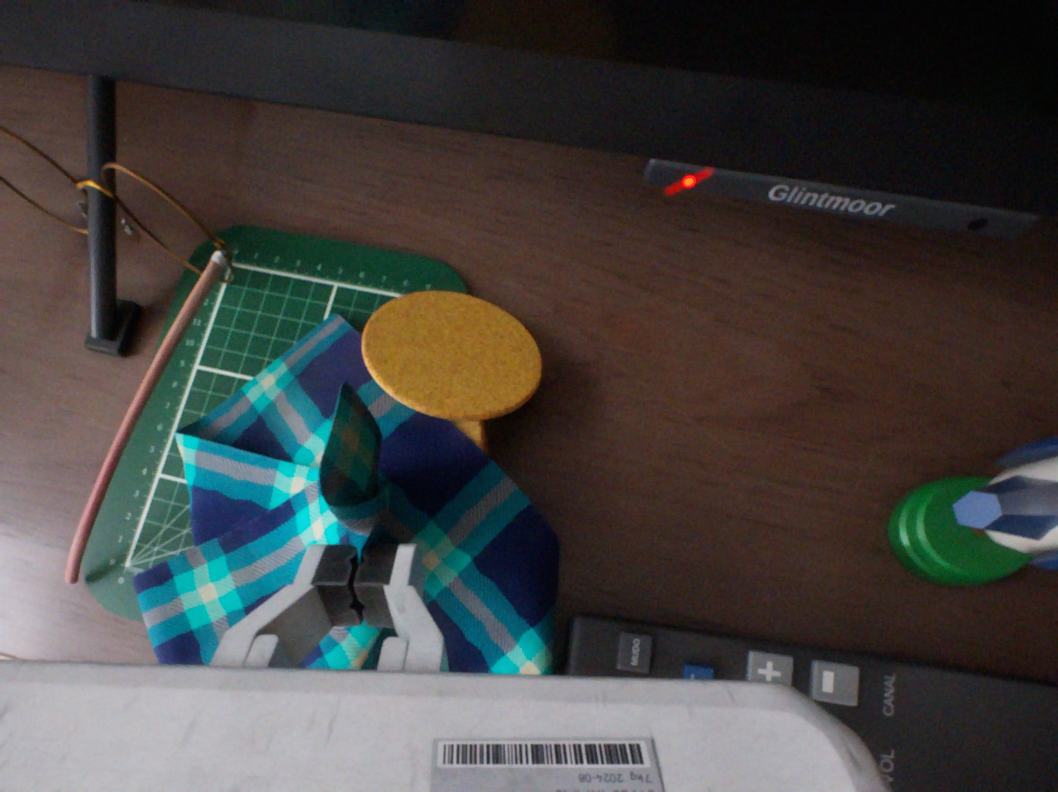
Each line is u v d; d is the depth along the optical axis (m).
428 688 0.099
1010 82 0.129
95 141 0.203
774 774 0.082
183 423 0.221
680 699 0.093
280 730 0.095
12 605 0.218
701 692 0.094
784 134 0.154
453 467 0.187
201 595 0.195
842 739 0.084
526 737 0.090
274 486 0.195
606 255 0.219
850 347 0.204
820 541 0.194
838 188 0.165
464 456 0.188
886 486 0.195
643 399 0.208
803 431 0.201
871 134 0.148
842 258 0.210
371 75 0.169
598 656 0.175
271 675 0.104
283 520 0.191
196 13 0.164
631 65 0.147
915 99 0.138
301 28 0.160
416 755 0.089
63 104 0.257
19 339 0.238
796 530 0.195
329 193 0.236
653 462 0.204
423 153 0.235
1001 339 0.200
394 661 0.112
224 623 0.193
